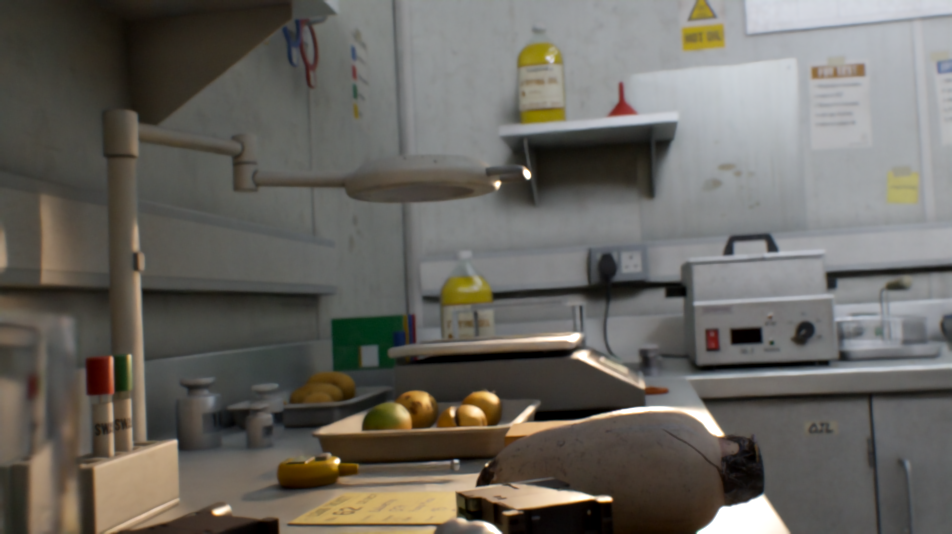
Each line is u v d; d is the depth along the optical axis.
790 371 1.704
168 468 0.734
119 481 0.657
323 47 1.910
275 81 1.635
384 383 1.576
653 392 1.417
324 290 1.725
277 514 0.691
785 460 1.708
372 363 2.020
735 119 2.399
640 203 2.427
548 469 0.541
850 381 1.672
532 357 1.191
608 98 2.451
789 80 2.382
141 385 0.934
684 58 2.425
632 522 0.531
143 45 1.153
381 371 1.577
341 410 1.241
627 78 2.446
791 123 2.377
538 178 2.471
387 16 2.453
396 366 1.190
